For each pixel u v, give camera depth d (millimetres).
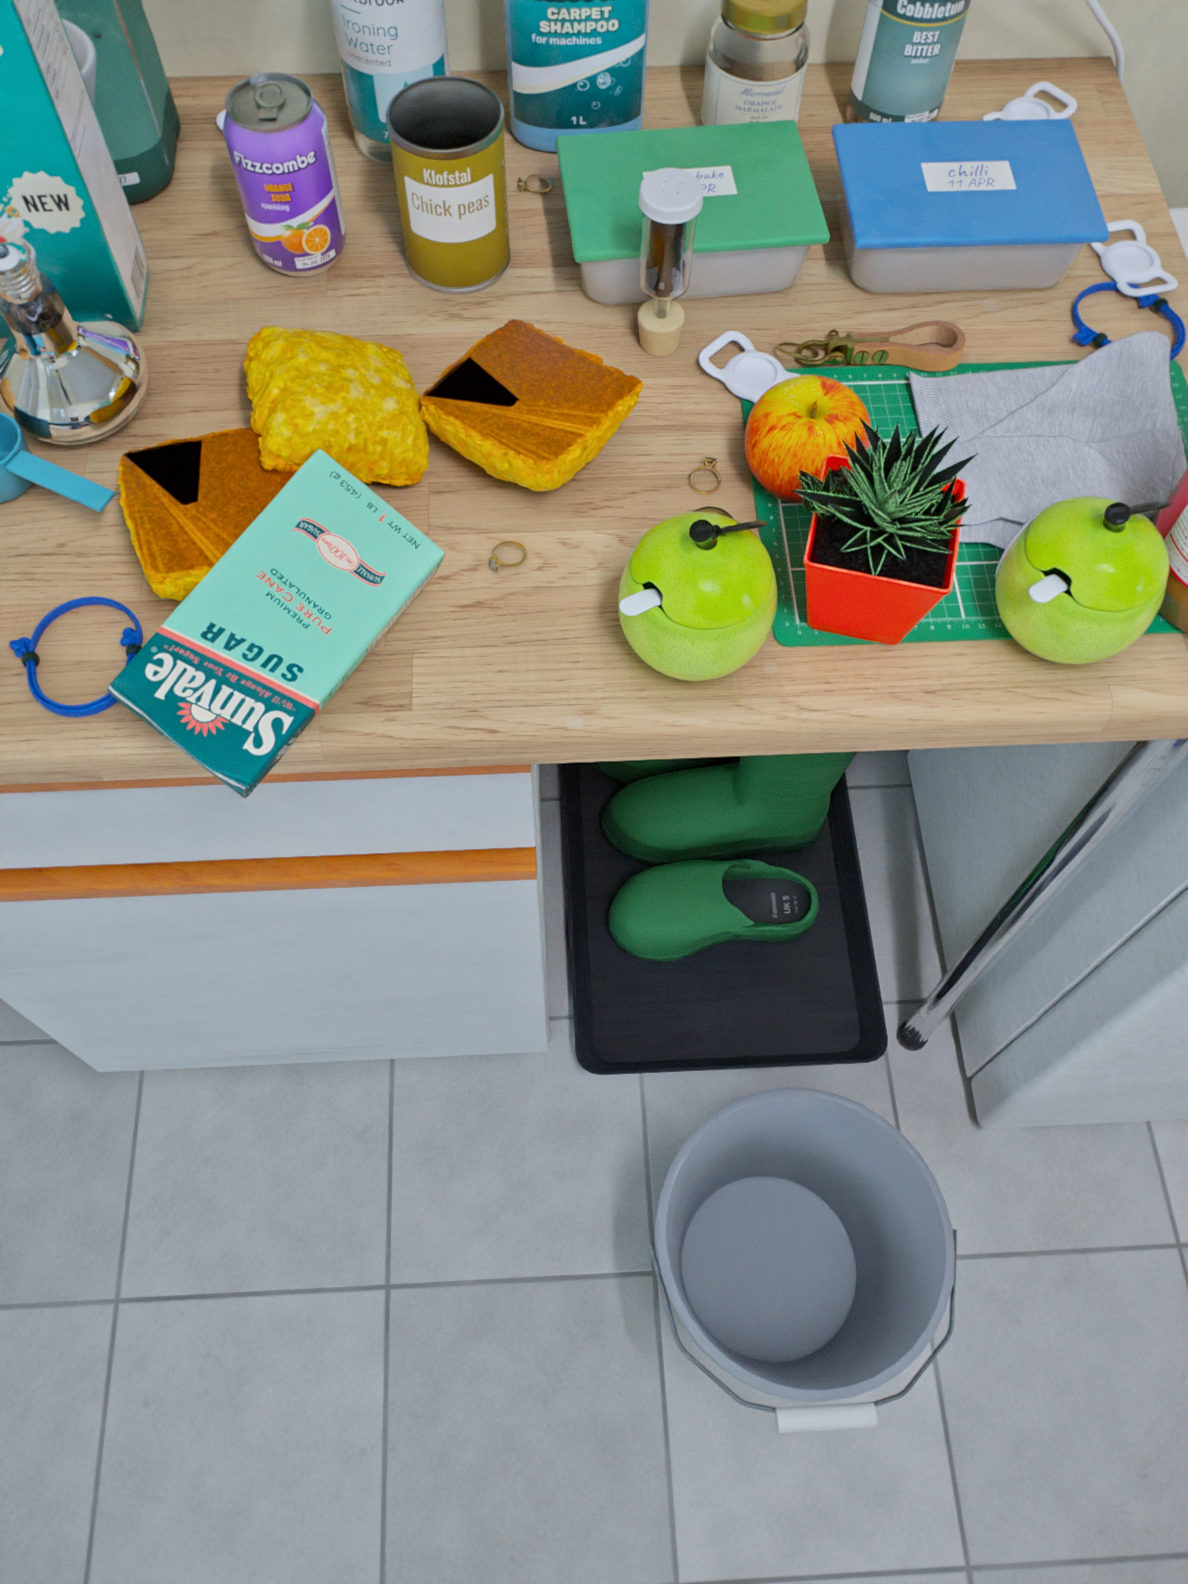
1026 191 852
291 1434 1369
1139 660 748
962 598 764
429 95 821
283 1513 1335
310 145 800
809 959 1615
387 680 737
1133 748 921
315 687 684
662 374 848
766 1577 1313
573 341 861
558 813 1710
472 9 950
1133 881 1068
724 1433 1373
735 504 798
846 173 859
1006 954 1373
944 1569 1318
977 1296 1439
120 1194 1480
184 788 805
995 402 832
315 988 1171
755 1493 1348
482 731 725
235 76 984
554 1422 1376
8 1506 1335
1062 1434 1376
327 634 686
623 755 750
